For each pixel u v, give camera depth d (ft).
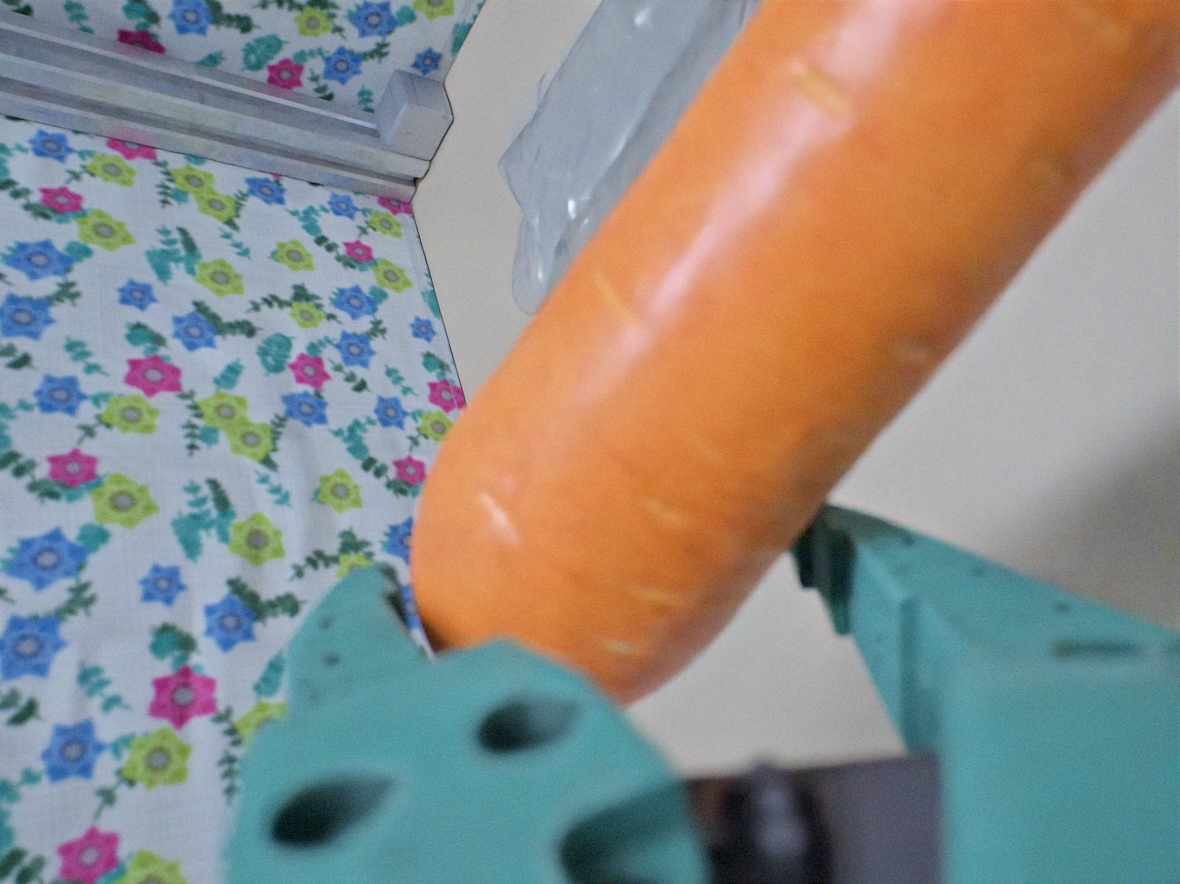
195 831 0.828
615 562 0.268
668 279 0.240
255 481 1.059
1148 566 0.572
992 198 0.211
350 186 1.425
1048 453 0.626
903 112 0.203
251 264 1.236
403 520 1.148
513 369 0.290
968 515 0.673
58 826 0.771
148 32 1.195
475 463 0.292
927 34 0.198
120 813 0.802
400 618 0.328
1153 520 0.571
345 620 0.301
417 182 1.481
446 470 0.308
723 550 0.269
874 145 0.208
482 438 0.292
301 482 1.093
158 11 1.174
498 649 0.181
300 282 1.269
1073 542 0.611
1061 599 0.244
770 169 0.220
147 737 0.847
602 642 0.287
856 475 0.756
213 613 0.946
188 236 1.200
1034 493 0.633
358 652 0.274
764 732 0.832
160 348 1.083
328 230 1.359
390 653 0.270
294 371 1.179
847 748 0.756
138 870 0.787
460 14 1.318
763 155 0.221
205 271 1.185
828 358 0.231
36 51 1.101
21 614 0.843
